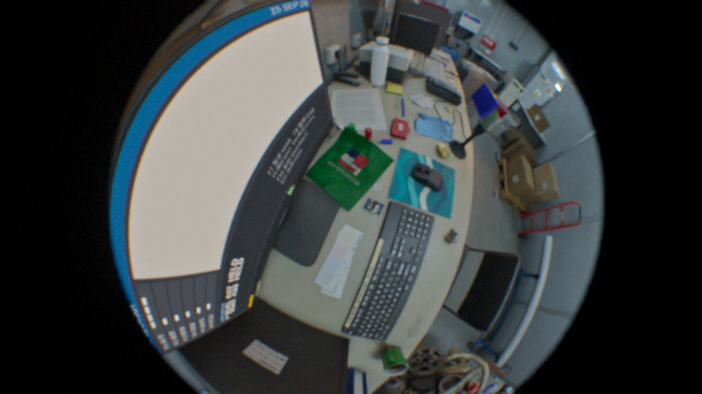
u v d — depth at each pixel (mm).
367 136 420
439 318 905
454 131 474
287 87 136
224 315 122
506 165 1133
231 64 50
